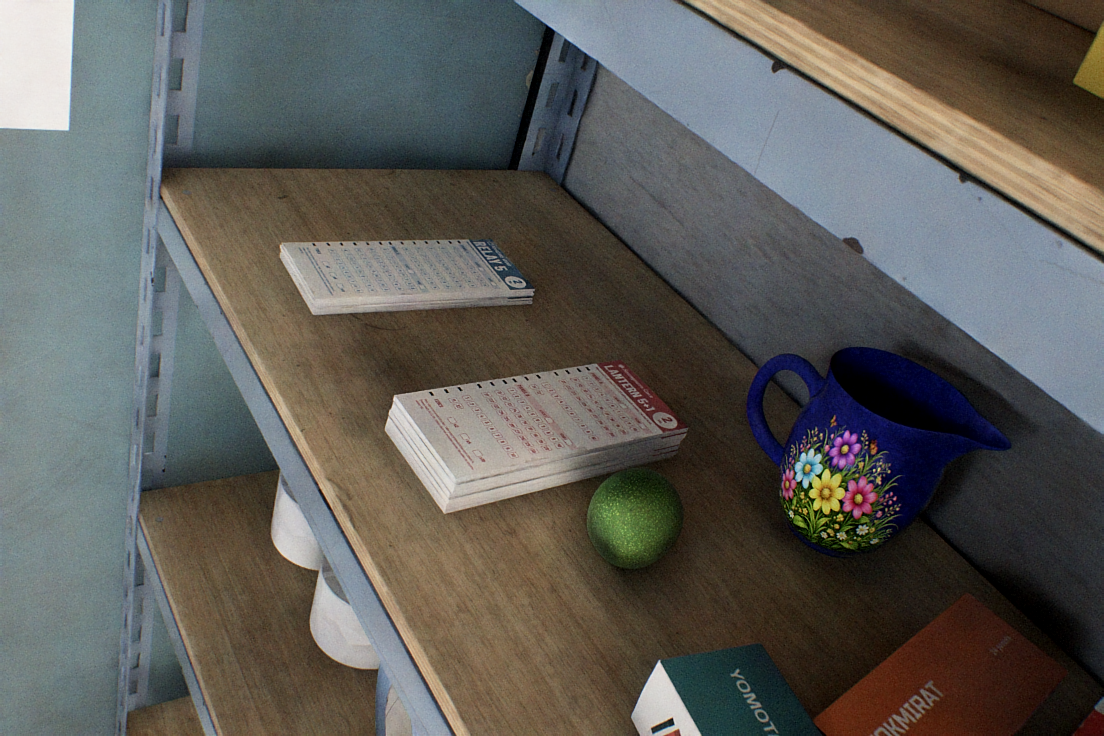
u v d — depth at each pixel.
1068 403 0.225
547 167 1.092
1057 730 0.596
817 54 0.275
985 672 0.561
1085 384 0.222
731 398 0.809
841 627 0.620
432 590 0.556
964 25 0.359
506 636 0.543
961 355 0.714
